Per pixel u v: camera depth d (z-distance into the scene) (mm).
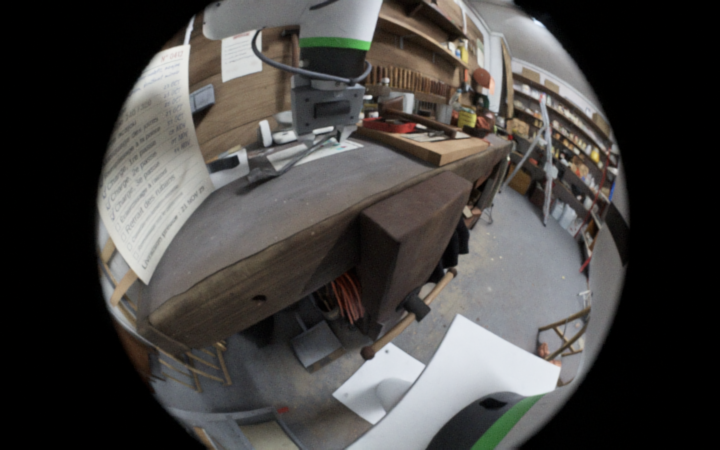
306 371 632
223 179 245
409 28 371
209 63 175
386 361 680
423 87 761
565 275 812
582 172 795
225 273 112
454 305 895
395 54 559
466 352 140
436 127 344
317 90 188
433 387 115
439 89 843
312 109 213
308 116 221
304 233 146
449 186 208
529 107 1341
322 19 80
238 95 343
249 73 313
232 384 452
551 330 514
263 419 300
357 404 502
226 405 314
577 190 947
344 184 201
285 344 732
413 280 278
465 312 848
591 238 644
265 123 341
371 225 160
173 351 68
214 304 108
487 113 781
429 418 85
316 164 251
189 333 90
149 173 72
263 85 379
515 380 83
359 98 236
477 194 1137
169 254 110
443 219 195
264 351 677
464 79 893
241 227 147
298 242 144
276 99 446
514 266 1046
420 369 628
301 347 729
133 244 51
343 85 193
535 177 1912
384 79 540
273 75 375
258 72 332
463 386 107
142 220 70
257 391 477
